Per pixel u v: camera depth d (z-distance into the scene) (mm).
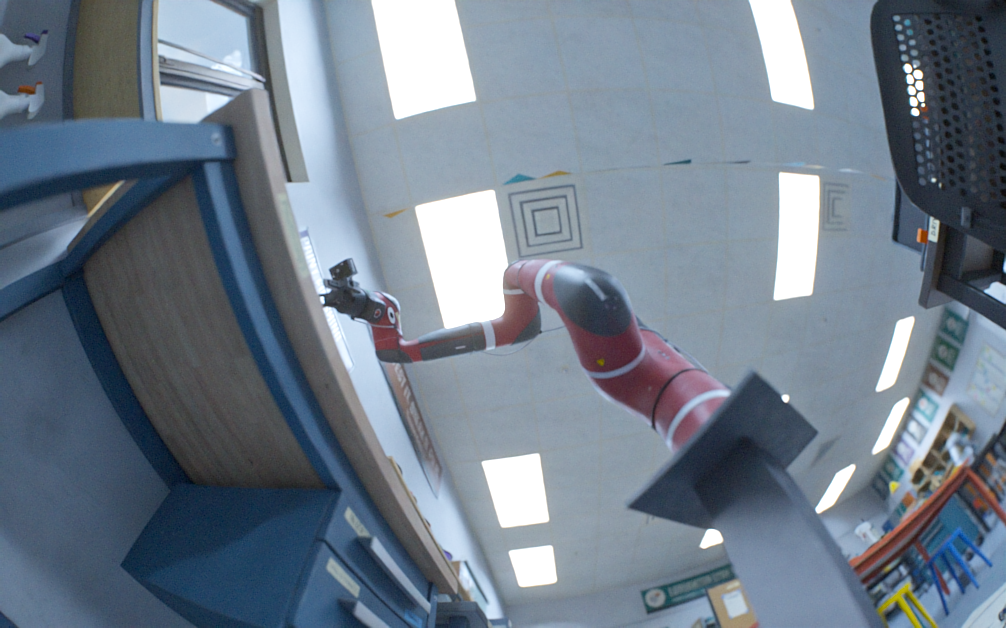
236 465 580
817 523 240
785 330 2692
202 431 541
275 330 413
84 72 208
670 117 1925
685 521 433
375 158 2104
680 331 2714
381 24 1617
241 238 352
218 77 847
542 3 1564
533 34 1692
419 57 1764
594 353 609
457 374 2902
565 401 3032
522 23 1651
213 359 463
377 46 1705
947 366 2359
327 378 477
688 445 362
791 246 2298
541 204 2251
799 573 203
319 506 468
